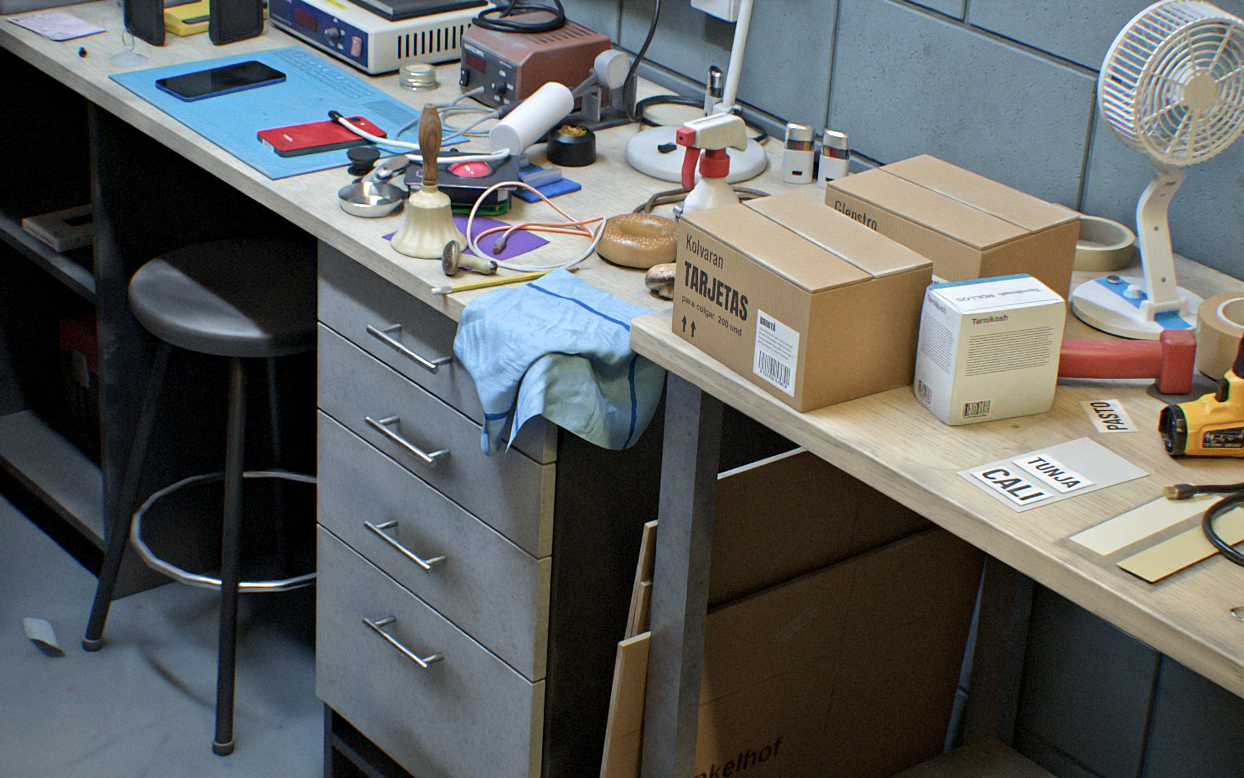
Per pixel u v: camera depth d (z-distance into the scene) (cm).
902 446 225.3
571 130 304.1
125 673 343.5
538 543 267.4
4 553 370.5
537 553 268.0
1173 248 270.3
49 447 381.6
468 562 279.2
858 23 299.8
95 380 381.3
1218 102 248.7
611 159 305.8
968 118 289.4
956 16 287.2
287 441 368.8
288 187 292.0
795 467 267.0
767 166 306.5
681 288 241.7
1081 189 278.8
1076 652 295.6
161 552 362.1
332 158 300.1
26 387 390.6
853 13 300.1
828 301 226.6
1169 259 250.4
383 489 290.0
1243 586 206.1
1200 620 200.8
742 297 233.8
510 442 256.1
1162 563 207.9
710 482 251.8
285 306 316.4
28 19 339.7
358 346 287.6
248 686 342.1
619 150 308.7
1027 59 280.3
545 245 280.7
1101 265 263.5
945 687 302.2
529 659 274.0
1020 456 224.6
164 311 314.7
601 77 313.1
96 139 330.6
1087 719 296.8
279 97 318.0
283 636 353.9
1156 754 289.5
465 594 281.3
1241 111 259.3
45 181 379.4
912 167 254.0
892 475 221.7
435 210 275.1
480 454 272.3
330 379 293.7
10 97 370.8
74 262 354.8
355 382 289.4
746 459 281.2
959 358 226.4
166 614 357.6
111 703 336.8
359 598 300.2
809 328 226.5
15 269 381.8
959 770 293.6
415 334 276.9
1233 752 280.3
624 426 263.0
